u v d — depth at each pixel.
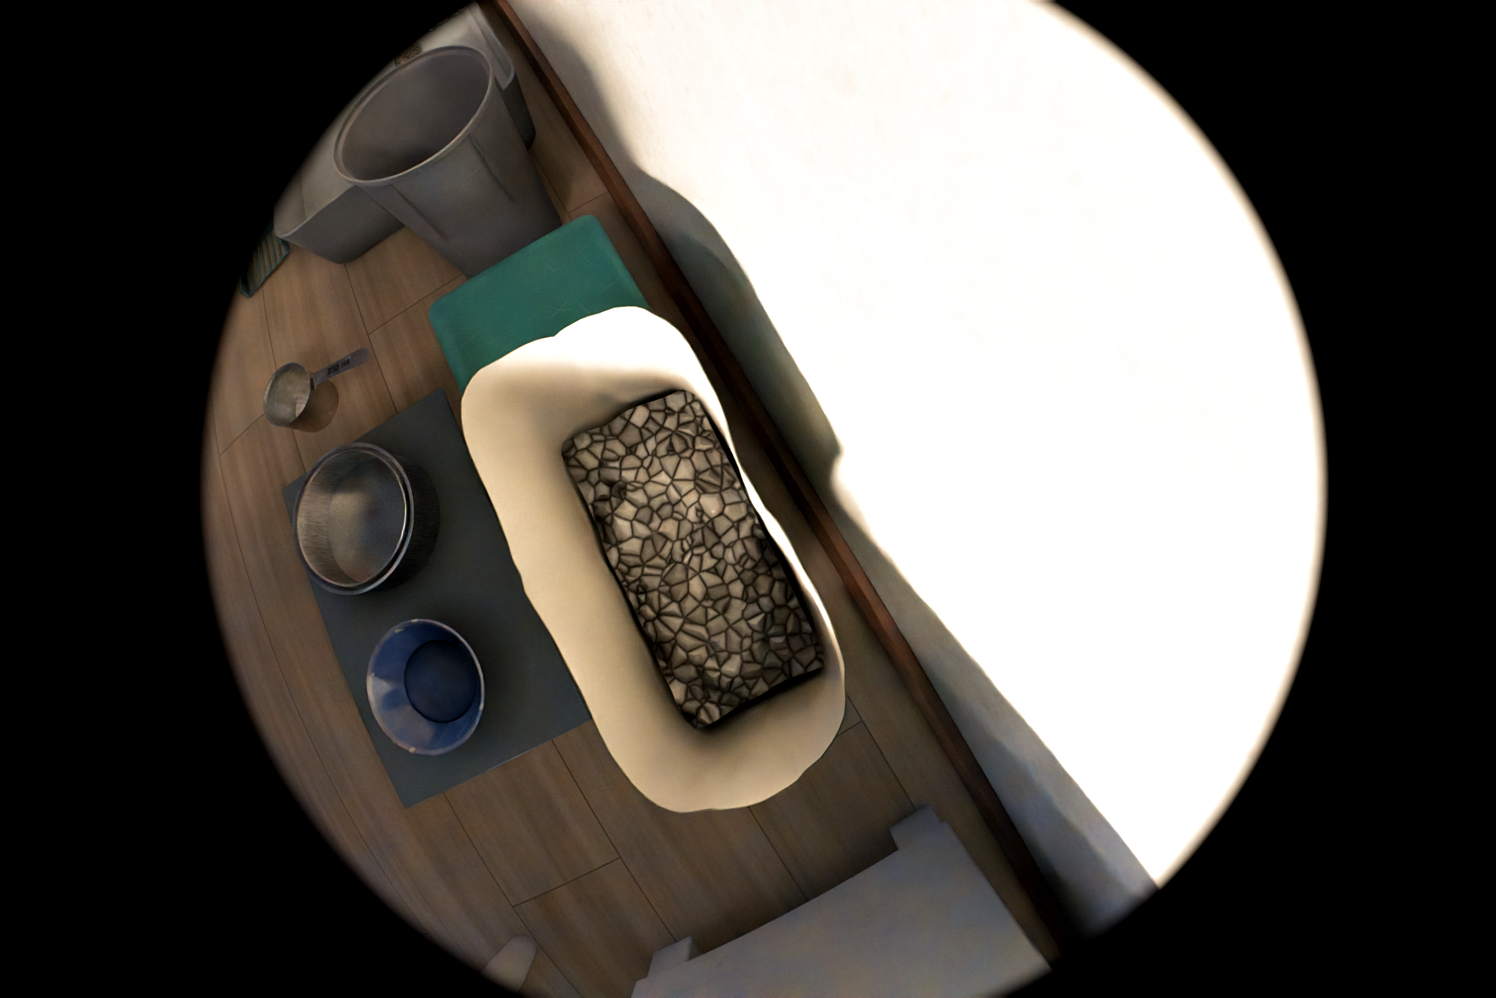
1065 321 0.086
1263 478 0.063
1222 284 0.055
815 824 0.490
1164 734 0.120
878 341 0.165
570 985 0.461
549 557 0.230
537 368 0.234
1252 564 0.071
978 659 0.254
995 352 0.111
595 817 0.491
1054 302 0.086
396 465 0.489
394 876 0.477
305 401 0.554
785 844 0.487
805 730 0.223
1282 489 0.060
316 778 0.492
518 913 0.474
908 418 0.176
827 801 0.494
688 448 0.311
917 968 0.296
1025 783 0.294
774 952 0.385
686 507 0.309
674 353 0.249
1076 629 0.141
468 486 0.536
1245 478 0.066
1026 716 0.227
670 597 0.296
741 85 0.147
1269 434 0.059
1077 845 0.250
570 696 0.505
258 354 0.566
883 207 0.119
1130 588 0.107
